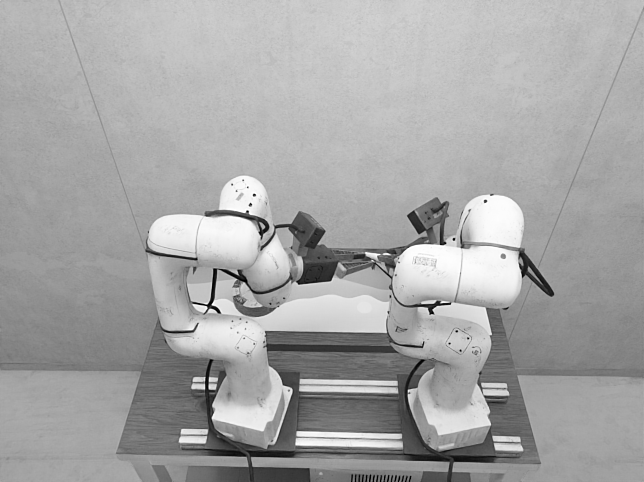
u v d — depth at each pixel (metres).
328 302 1.354
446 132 1.312
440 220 1.044
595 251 1.590
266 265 0.921
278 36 1.152
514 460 1.064
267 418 1.013
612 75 1.202
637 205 1.464
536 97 1.242
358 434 1.074
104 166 1.404
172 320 0.885
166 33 1.153
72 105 1.280
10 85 1.246
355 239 1.573
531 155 1.355
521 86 1.224
